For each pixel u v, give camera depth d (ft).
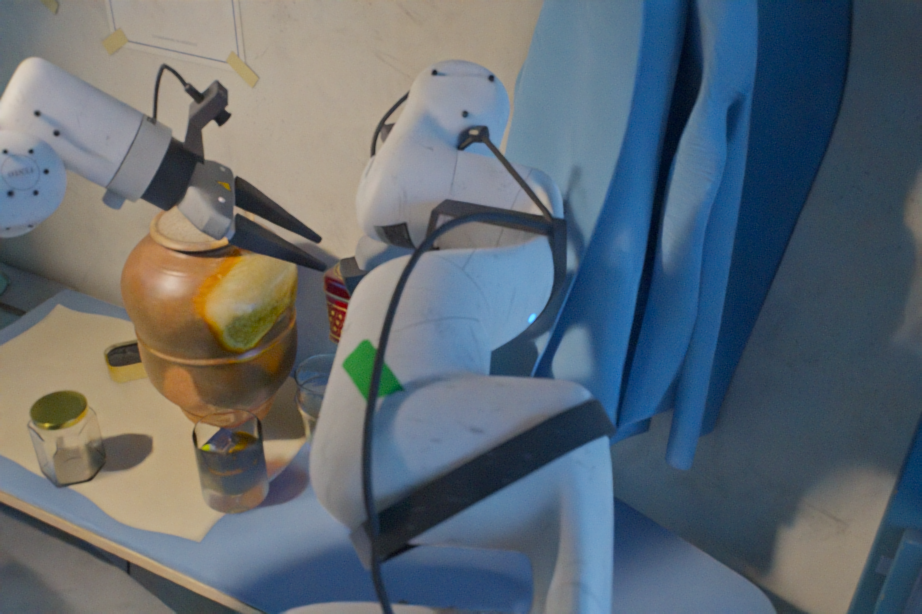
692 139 2.783
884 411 3.416
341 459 1.506
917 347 3.242
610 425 1.568
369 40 3.609
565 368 3.387
